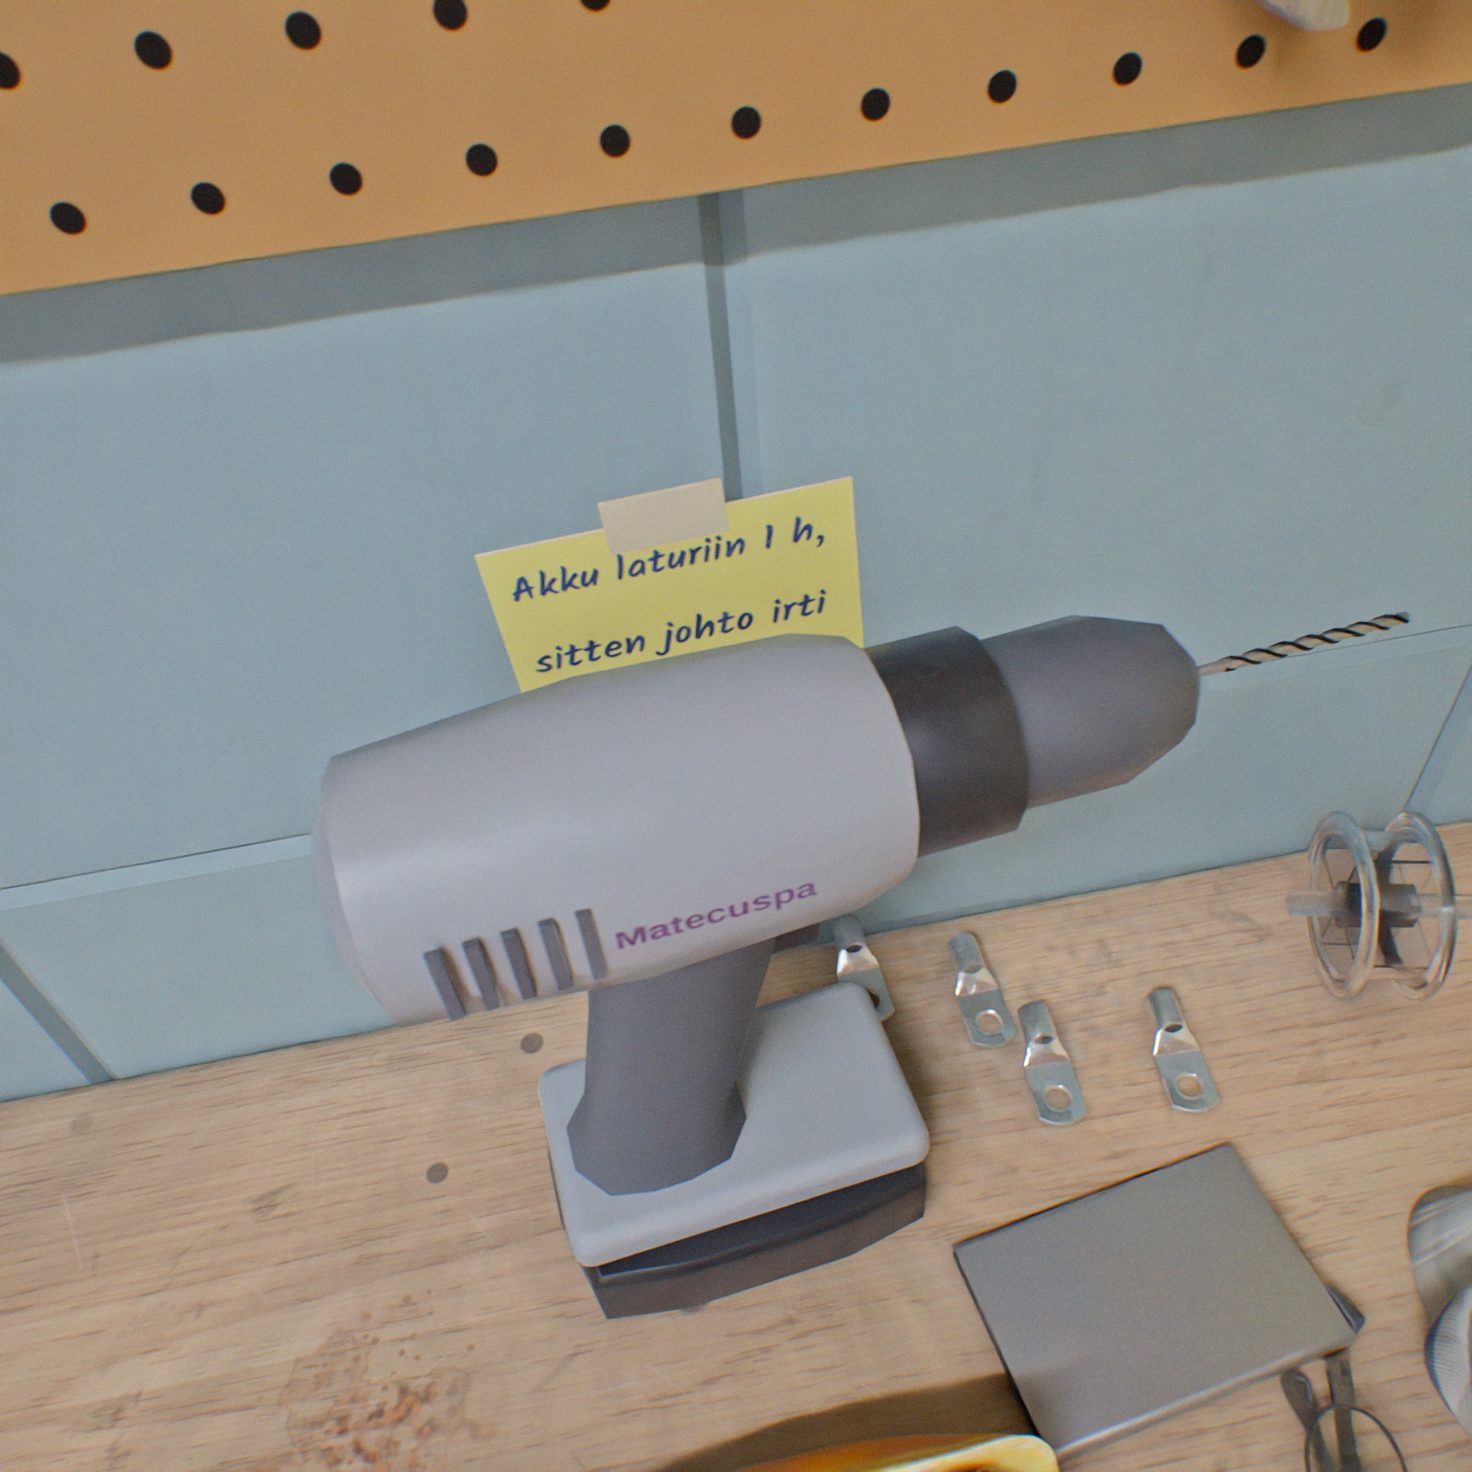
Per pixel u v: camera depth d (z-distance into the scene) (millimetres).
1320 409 344
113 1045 444
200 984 429
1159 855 478
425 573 329
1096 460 342
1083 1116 415
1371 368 337
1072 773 279
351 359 285
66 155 225
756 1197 357
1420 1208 384
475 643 348
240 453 296
